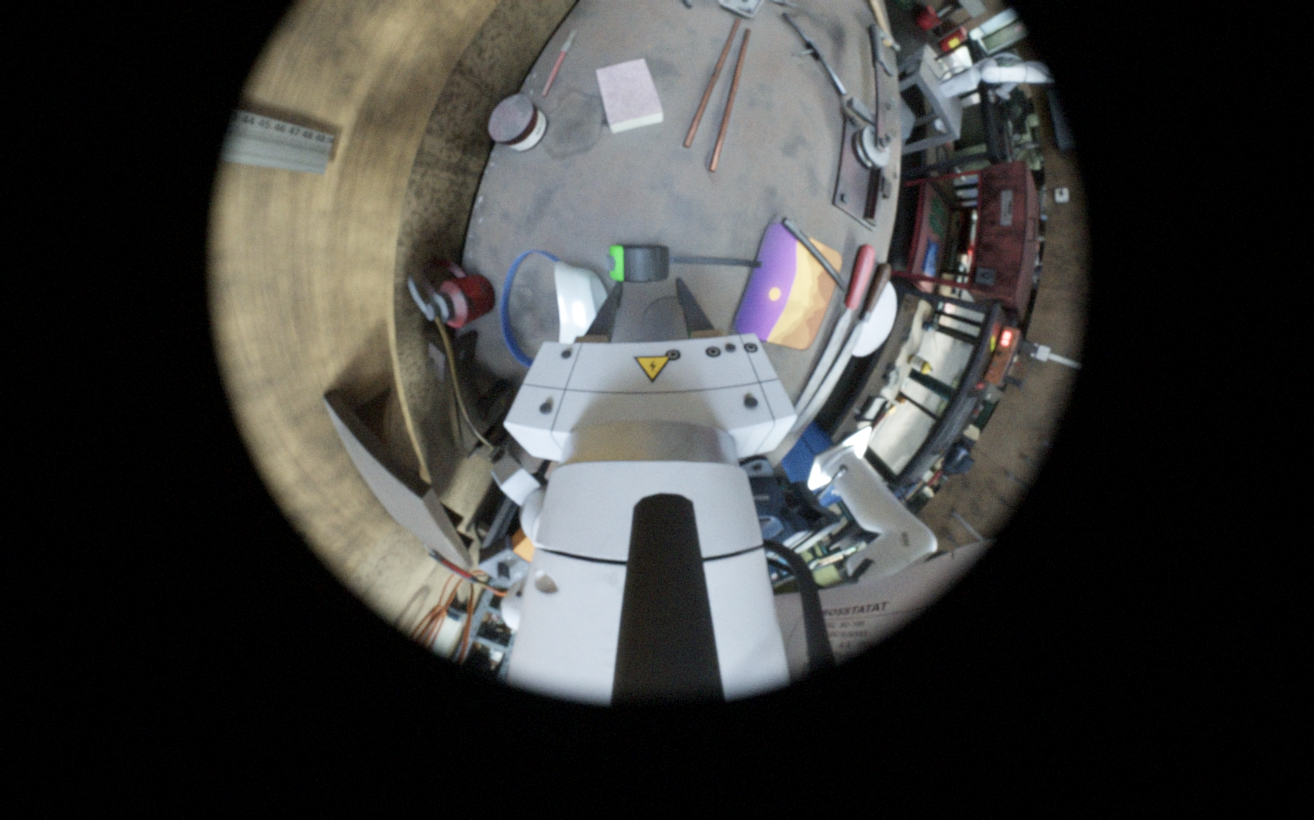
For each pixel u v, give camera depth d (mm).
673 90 279
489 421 259
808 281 301
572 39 263
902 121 785
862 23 232
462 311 244
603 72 254
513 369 330
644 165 293
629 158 292
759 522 223
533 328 320
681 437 59
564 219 302
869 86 259
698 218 299
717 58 270
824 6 235
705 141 287
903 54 891
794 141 282
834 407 1263
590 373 105
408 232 204
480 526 405
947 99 437
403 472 81
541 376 102
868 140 236
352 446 73
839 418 1065
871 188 266
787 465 925
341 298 103
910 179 1058
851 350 303
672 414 83
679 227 301
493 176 297
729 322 313
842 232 295
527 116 238
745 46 256
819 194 290
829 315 309
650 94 257
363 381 125
